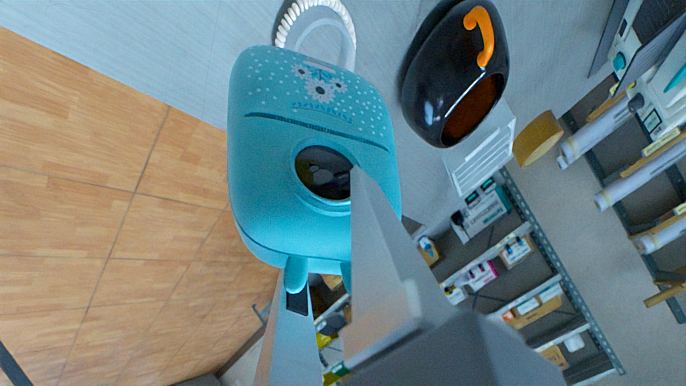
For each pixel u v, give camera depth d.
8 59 0.698
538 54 0.404
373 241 0.083
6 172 0.878
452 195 0.693
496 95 0.325
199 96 0.216
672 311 1.907
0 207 0.947
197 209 1.401
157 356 2.532
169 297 1.887
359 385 0.058
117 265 1.422
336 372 2.676
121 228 1.259
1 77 0.716
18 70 0.721
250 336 3.467
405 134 0.392
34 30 0.149
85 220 1.141
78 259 1.272
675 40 0.389
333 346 3.081
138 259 1.464
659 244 1.549
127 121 0.938
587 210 1.936
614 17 0.423
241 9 0.187
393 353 0.053
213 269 1.893
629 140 1.758
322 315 2.458
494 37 0.269
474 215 1.998
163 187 1.205
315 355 0.134
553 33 0.383
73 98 0.820
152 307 1.877
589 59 0.497
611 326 2.086
